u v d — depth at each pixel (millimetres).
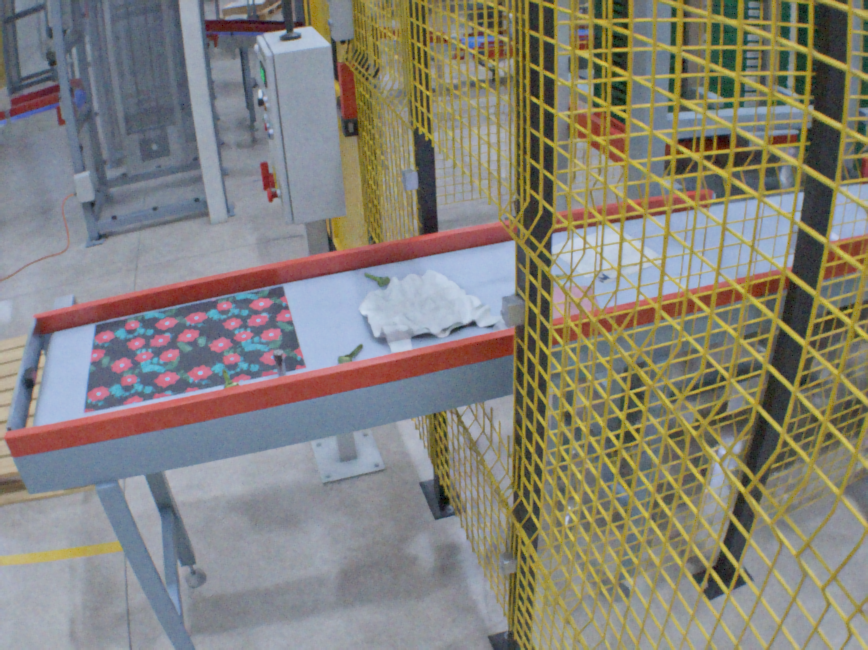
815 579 629
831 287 1696
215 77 7721
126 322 1642
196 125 4027
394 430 2741
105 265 4003
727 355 3021
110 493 1341
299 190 1937
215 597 2098
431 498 2431
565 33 2544
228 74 7778
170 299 1690
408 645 1953
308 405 1395
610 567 2148
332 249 3909
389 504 2426
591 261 1772
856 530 2128
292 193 1935
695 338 1619
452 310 1571
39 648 1846
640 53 1938
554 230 1916
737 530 1903
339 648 1947
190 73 3867
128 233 4350
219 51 9030
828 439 2527
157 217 4337
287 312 1644
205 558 2231
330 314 1632
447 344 1435
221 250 4059
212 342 1556
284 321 1613
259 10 10851
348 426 1446
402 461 2600
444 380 1461
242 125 6042
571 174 1013
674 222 1949
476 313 1556
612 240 1861
